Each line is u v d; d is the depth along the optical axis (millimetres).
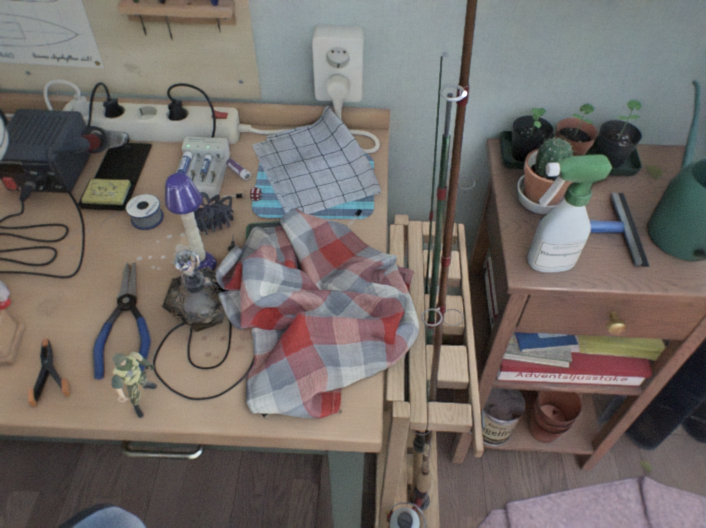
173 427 716
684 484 1422
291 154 1021
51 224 916
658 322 952
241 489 1400
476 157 1156
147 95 1081
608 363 1103
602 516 1369
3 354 755
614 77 1010
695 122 941
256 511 1369
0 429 728
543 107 1062
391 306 758
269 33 976
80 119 973
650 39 955
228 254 810
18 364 767
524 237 943
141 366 754
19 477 1412
